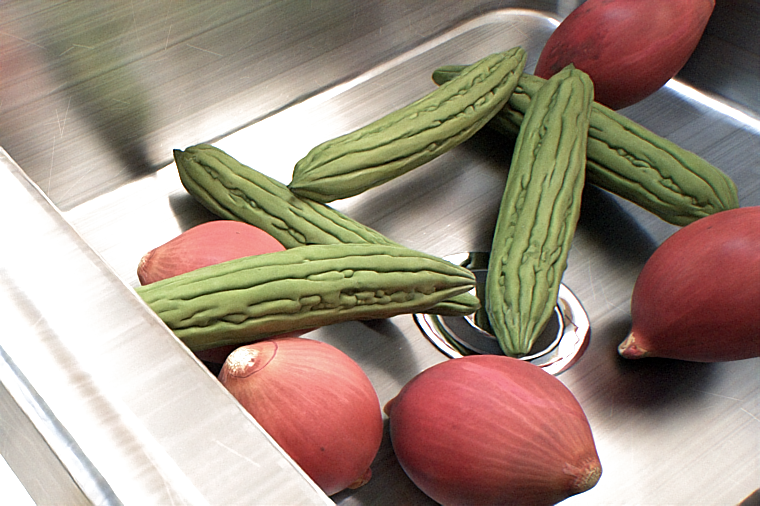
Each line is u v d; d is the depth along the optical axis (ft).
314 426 1.007
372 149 1.407
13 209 0.631
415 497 1.193
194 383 0.535
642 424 1.278
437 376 1.091
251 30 1.510
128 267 1.458
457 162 1.641
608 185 1.526
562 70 1.537
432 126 1.456
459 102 1.485
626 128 1.510
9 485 3.775
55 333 0.556
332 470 1.035
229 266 1.072
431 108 1.476
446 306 1.267
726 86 1.722
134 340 0.556
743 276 1.184
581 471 0.983
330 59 1.708
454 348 1.354
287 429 1.013
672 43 1.546
